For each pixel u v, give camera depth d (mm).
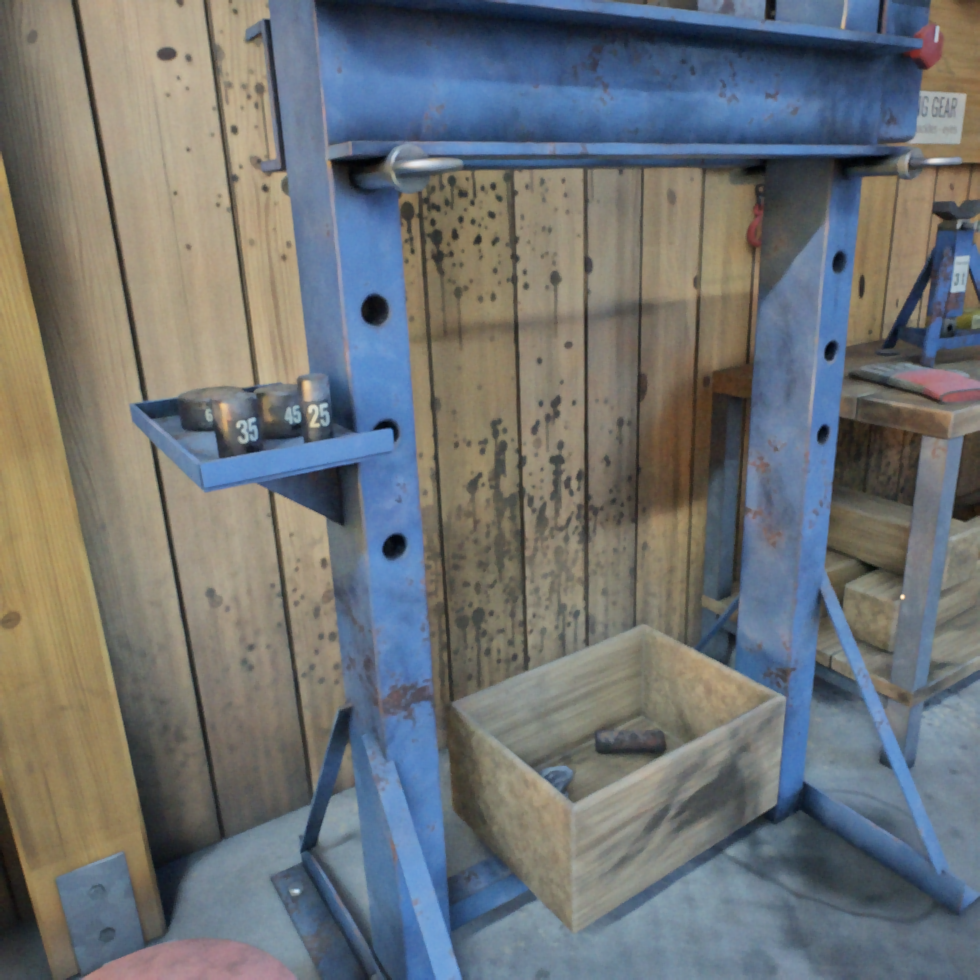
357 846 1273
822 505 1130
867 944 1069
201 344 1092
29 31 910
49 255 974
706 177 1489
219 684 1227
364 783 911
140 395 1067
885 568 1530
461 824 1309
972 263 1470
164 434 666
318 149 665
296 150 704
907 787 1131
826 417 1086
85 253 993
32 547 913
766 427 1132
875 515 1530
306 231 723
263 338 1133
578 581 1572
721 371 1535
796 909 1126
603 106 767
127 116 981
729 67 836
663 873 1006
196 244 1057
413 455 764
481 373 1339
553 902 955
